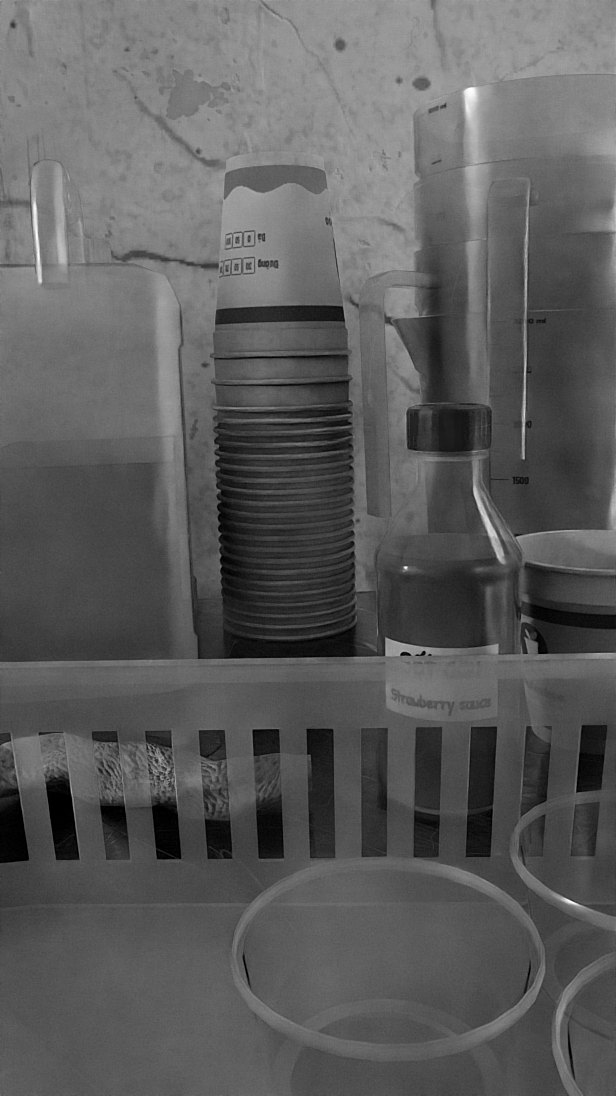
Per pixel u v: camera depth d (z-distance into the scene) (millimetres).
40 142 792
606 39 808
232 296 600
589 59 810
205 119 798
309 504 612
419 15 793
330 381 605
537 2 798
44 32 775
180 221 813
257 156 582
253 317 592
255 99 797
